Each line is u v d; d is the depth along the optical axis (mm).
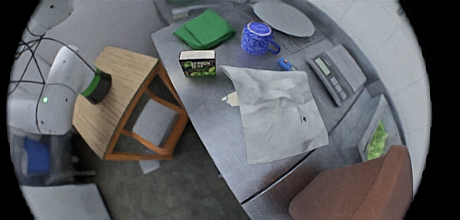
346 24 321
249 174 279
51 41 333
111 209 944
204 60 291
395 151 76
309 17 440
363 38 282
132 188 1041
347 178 154
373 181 91
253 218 245
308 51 391
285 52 384
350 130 301
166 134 995
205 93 338
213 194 1048
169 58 377
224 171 282
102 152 359
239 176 278
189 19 440
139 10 659
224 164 286
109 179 1053
